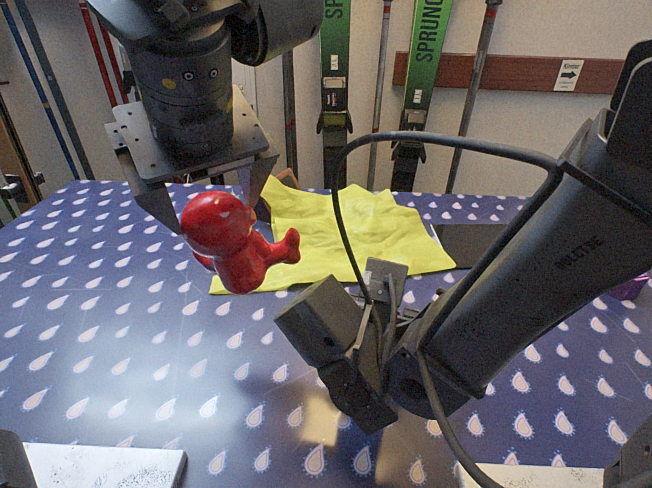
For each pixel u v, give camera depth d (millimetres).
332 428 413
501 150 141
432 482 370
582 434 415
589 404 446
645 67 106
